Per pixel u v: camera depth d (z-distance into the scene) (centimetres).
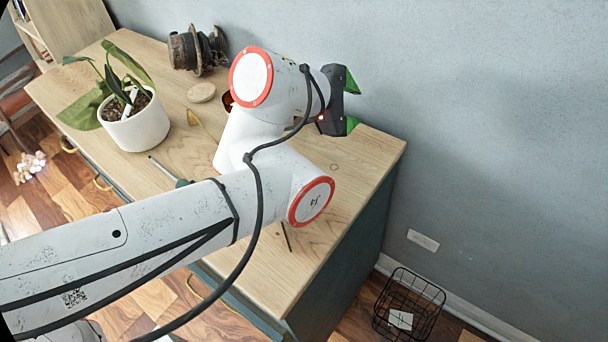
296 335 71.9
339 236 61.5
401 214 106.5
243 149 41.5
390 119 80.1
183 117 87.0
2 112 169.1
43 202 174.6
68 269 20.9
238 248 60.4
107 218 24.8
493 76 57.0
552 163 61.0
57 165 194.9
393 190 100.0
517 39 50.1
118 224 24.7
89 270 21.9
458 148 73.4
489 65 56.1
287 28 79.8
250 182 33.9
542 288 88.2
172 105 90.9
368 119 84.9
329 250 59.7
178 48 88.0
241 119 41.5
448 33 56.7
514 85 55.7
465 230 92.1
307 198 37.7
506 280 96.2
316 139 79.2
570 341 96.9
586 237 67.0
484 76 58.1
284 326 70.6
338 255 72.8
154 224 26.2
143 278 23.0
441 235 101.0
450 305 128.1
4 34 194.0
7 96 181.7
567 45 45.8
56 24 114.4
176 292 139.1
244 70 40.0
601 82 45.9
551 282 84.1
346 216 64.2
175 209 27.9
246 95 40.0
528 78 53.3
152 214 26.6
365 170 72.0
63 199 175.8
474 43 55.1
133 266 24.4
